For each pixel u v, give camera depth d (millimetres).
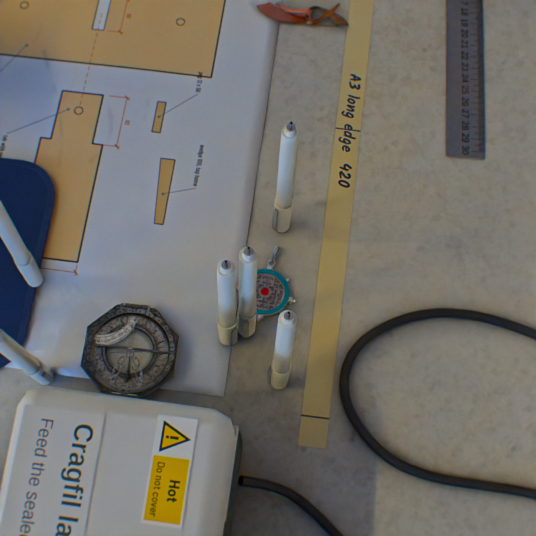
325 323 659
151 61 725
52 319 655
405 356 652
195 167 696
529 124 715
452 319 662
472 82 725
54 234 676
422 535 612
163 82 719
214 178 693
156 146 701
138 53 727
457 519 616
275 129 708
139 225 679
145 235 677
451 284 671
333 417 637
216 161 698
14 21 735
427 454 630
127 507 524
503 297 668
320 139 706
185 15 739
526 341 658
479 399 643
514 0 753
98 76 720
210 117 710
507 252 680
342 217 685
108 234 677
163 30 735
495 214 690
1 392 637
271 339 654
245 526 612
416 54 733
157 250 673
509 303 667
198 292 664
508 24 745
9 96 712
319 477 624
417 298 667
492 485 618
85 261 670
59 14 737
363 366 649
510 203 693
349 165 699
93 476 529
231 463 547
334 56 731
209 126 707
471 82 725
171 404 555
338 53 732
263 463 626
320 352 652
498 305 666
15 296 656
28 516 521
